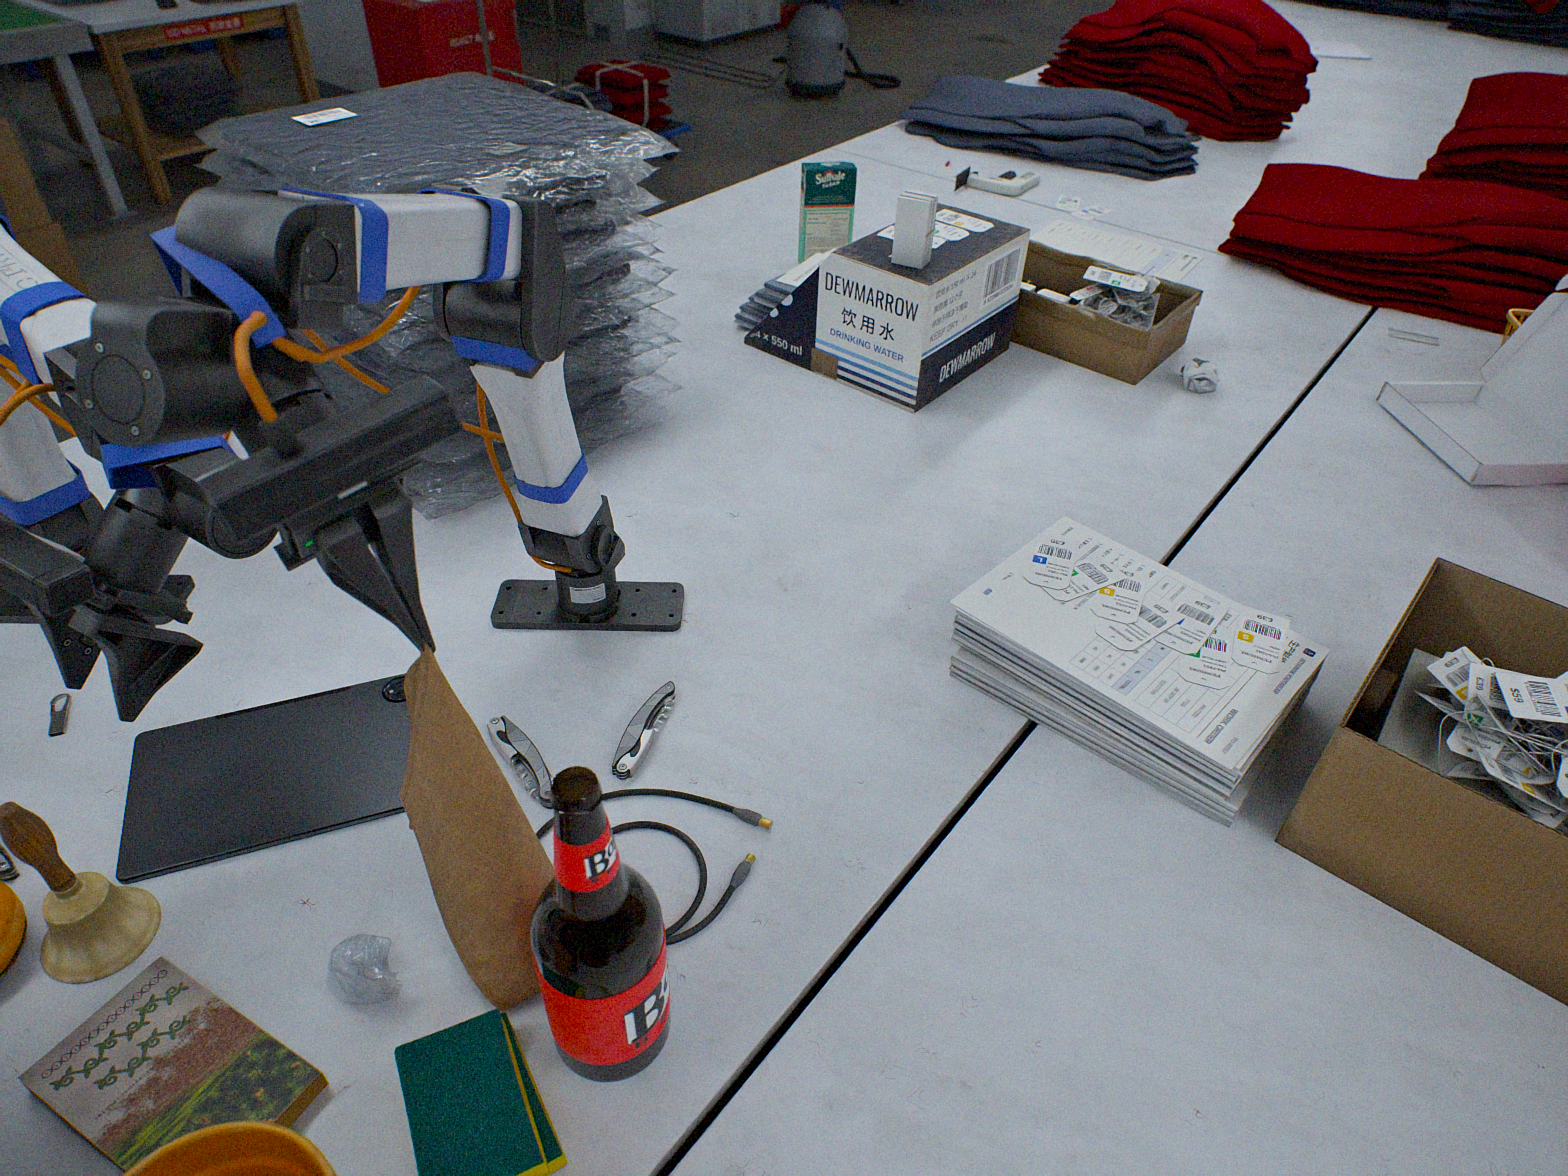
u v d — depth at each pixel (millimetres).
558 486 921
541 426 866
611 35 6798
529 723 974
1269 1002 778
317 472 497
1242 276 1845
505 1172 629
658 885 841
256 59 6251
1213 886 855
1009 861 869
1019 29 7493
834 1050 740
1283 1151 695
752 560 1174
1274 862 875
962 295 1398
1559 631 926
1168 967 798
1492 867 767
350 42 5239
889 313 1379
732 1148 687
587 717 982
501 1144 642
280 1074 697
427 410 520
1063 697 960
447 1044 689
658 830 883
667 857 862
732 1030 749
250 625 1068
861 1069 730
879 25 7466
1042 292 1636
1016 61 6744
